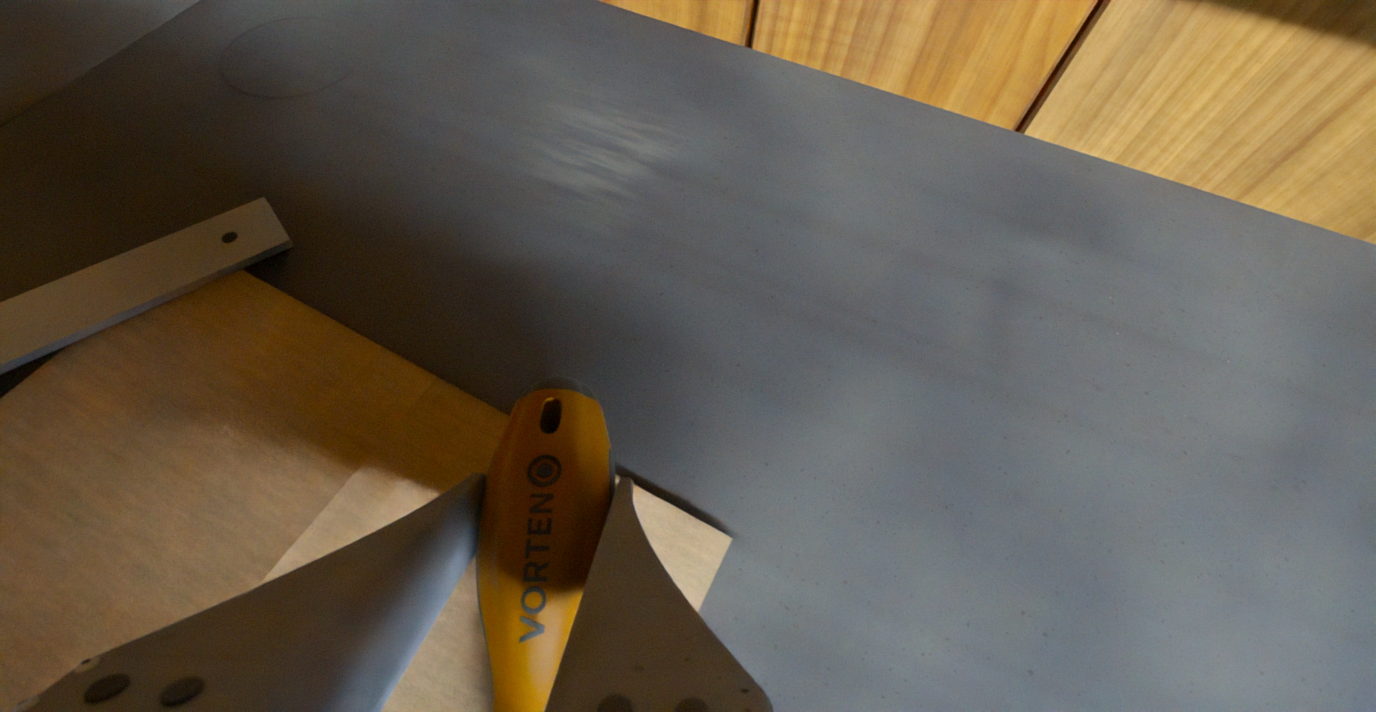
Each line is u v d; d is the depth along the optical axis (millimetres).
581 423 157
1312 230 261
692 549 170
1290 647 172
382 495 172
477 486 152
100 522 163
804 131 272
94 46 270
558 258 226
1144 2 275
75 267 210
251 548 163
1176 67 290
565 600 135
